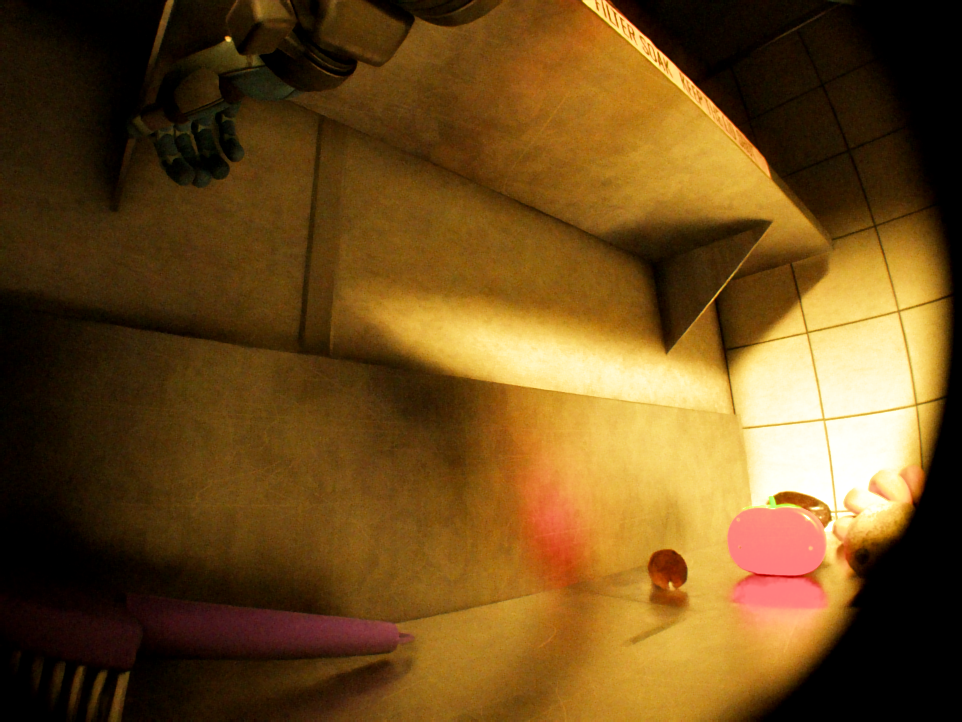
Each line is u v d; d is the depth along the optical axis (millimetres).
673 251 756
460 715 187
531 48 390
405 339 466
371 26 232
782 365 807
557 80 424
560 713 185
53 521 251
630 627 326
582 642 302
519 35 378
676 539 598
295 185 439
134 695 203
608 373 648
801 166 831
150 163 367
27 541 240
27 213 307
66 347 279
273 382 349
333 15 213
